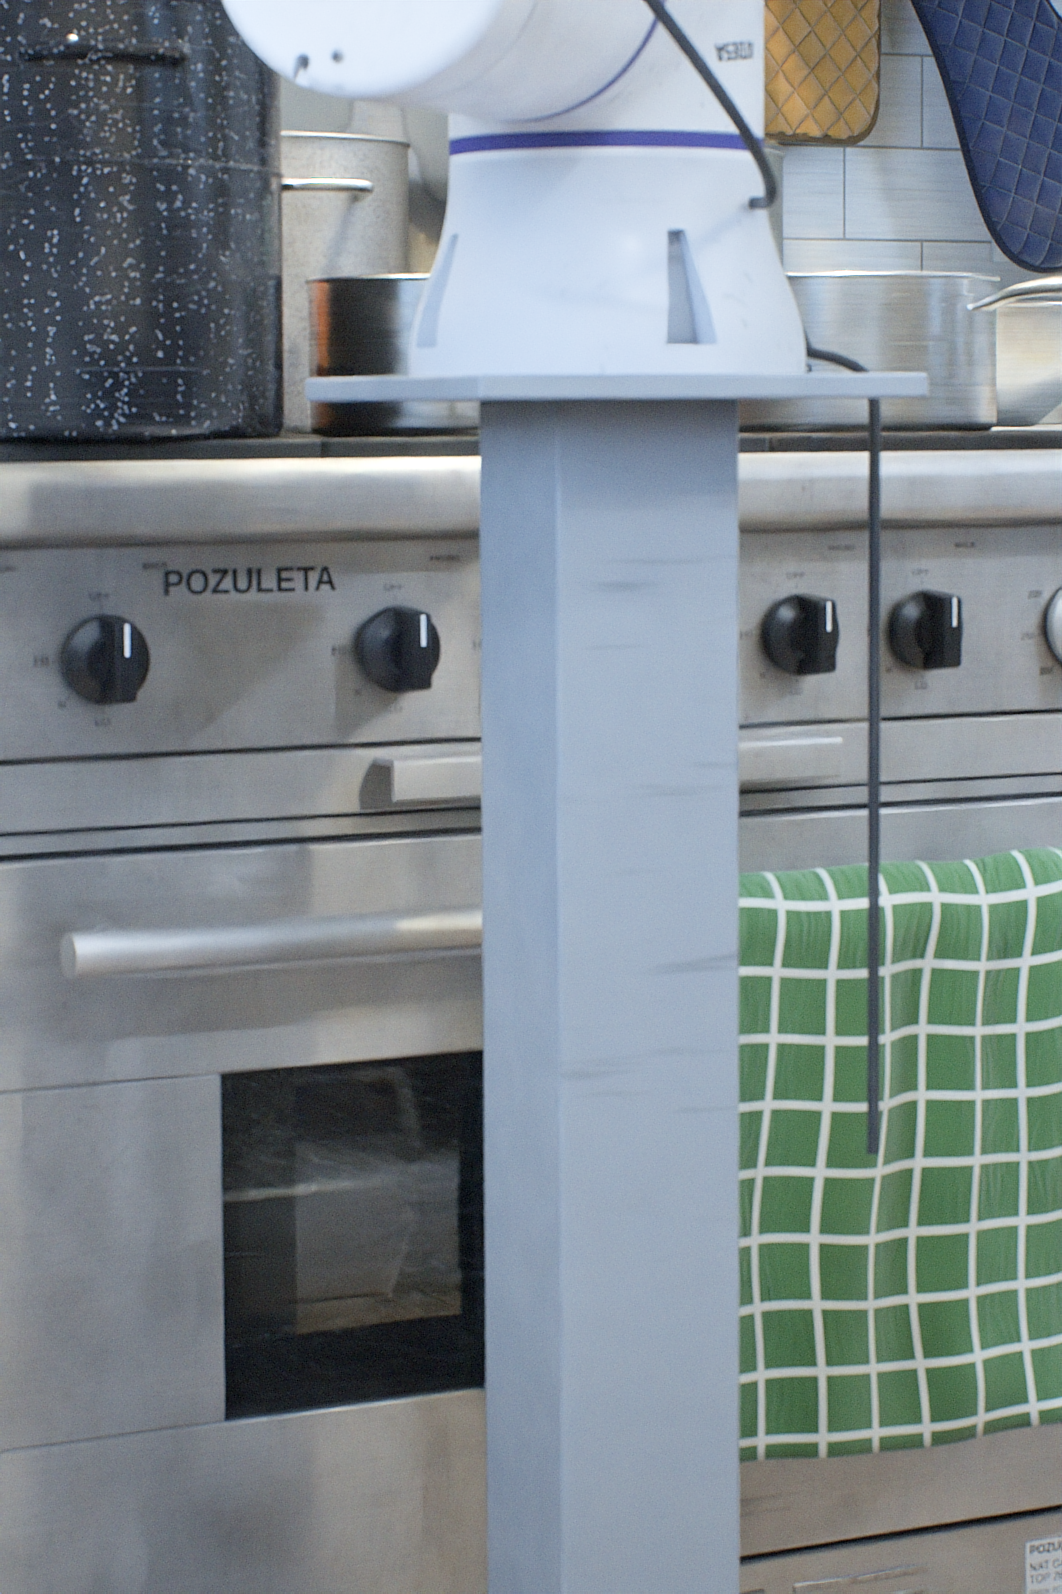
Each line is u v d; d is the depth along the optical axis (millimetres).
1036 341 2990
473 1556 2388
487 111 1893
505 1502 2114
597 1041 2031
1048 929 2456
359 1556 2352
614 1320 2048
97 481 2189
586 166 1970
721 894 2052
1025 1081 2462
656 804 2033
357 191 2688
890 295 2598
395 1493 2360
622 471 2010
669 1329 2061
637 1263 2050
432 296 2027
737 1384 2079
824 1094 2395
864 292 2596
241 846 2295
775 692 2449
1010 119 3307
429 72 1785
